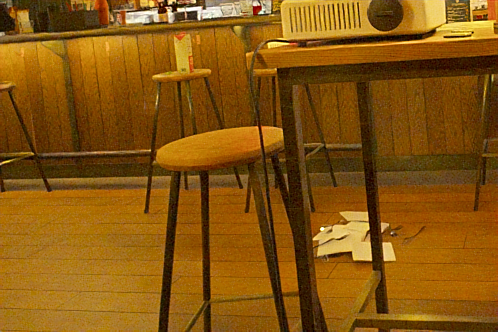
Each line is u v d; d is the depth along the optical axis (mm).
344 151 3626
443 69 1042
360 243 2447
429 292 2070
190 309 2086
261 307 2060
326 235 2591
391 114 3545
